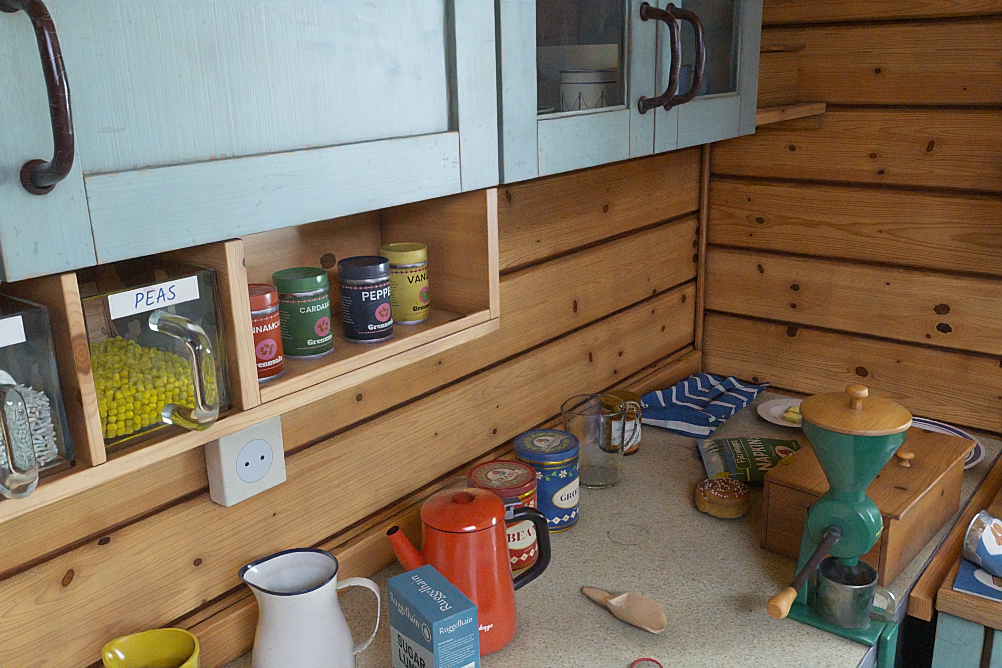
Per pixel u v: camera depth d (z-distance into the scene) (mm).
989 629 1167
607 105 1119
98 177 570
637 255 1708
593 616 1150
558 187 1475
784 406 1765
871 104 1647
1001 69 1496
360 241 953
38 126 537
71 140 510
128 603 985
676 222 1815
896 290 1682
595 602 1179
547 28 1365
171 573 1021
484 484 1229
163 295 633
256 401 698
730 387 1862
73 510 917
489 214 879
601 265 1615
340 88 717
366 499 1245
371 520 1268
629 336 1736
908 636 1362
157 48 594
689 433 1668
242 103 650
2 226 531
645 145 1076
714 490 1384
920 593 1182
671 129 1118
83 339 583
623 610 1108
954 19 1535
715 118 1204
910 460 1288
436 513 1059
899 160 1625
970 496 1426
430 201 918
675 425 1681
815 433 1042
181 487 1011
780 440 1579
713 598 1181
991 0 1481
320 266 917
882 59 1602
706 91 1261
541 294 1486
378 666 1068
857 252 1709
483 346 1390
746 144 1791
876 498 1184
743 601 1173
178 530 1018
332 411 1169
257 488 1053
